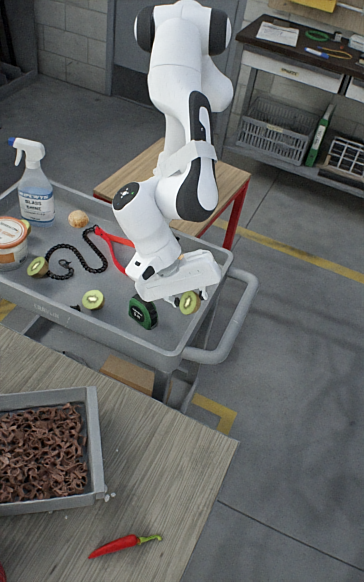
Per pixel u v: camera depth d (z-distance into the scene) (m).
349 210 3.074
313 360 2.209
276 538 1.654
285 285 2.527
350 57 2.515
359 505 1.767
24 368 1.081
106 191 1.575
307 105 3.127
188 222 1.518
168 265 1.035
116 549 0.839
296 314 2.393
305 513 1.726
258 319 2.339
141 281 1.021
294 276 2.583
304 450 1.897
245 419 1.958
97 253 1.379
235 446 1.016
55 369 1.089
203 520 0.905
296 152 3.043
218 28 1.049
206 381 2.058
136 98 3.653
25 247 1.294
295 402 2.043
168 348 1.187
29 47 3.584
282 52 2.488
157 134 3.428
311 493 1.781
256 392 2.053
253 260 2.631
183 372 1.846
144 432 1.012
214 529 1.652
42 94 3.627
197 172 0.955
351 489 1.808
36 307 1.203
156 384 1.202
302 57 2.461
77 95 3.681
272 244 2.745
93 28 3.424
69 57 3.661
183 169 1.061
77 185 2.898
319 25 2.793
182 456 0.986
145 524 0.887
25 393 0.969
